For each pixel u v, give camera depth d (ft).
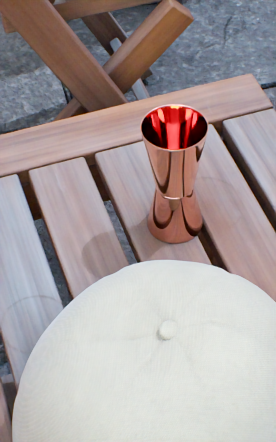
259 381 1.635
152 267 1.859
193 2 5.412
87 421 1.656
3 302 2.189
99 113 2.622
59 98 4.876
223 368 1.618
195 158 2.087
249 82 2.687
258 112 2.601
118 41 4.592
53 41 2.864
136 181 2.438
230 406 1.606
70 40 2.882
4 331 2.133
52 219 2.360
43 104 4.849
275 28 5.215
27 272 2.247
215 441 1.603
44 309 2.171
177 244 2.287
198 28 5.239
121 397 1.645
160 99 2.652
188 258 2.256
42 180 2.455
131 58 3.110
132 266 1.909
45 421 1.732
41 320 2.150
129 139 2.545
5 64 5.092
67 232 2.329
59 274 4.081
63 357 1.767
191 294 1.732
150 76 4.968
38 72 5.031
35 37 2.832
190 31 5.223
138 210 2.369
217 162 2.473
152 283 1.802
